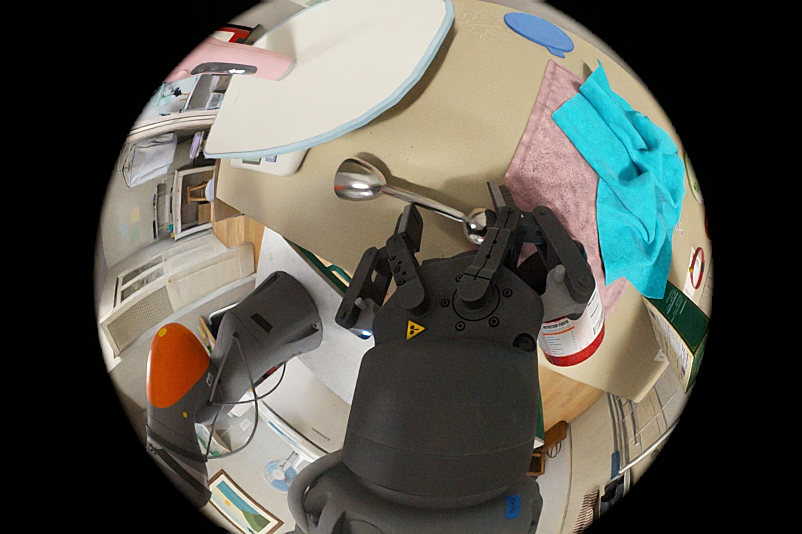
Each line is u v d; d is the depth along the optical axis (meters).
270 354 0.353
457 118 0.137
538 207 0.092
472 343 0.052
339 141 0.181
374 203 0.193
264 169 0.197
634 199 0.067
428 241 0.187
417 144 0.158
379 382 0.054
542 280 0.103
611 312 0.129
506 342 0.066
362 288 0.124
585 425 0.784
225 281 1.363
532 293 0.072
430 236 0.185
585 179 0.108
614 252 0.105
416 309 0.087
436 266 0.105
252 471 0.598
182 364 0.151
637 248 0.084
